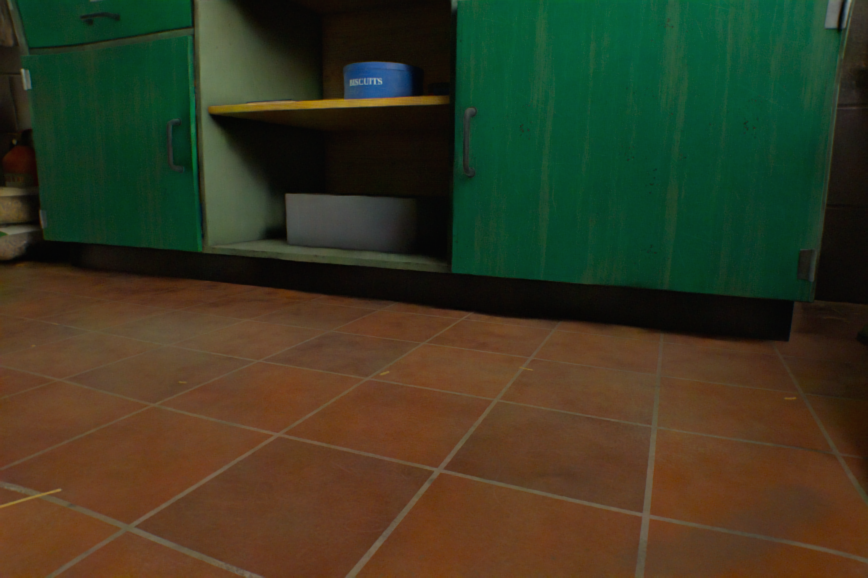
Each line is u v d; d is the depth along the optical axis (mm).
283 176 1720
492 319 1183
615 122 1025
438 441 622
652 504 506
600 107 1031
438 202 1507
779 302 1043
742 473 561
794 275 957
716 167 976
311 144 1838
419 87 1343
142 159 1479
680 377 847
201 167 1430
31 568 402
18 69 2458
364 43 1789
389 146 1817
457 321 1160
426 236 1451
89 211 1595
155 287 1459
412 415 689
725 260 995
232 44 1473
